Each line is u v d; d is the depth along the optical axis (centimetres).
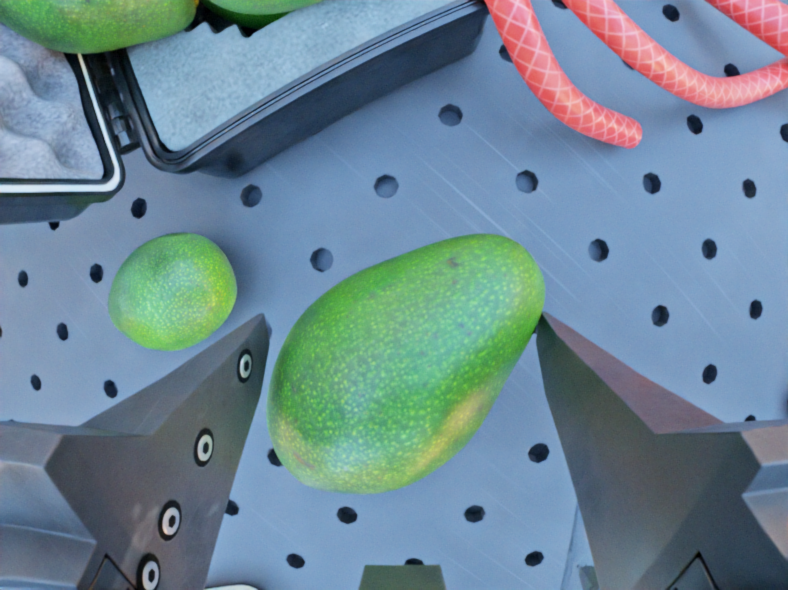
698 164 22.9
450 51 21.4
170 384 8.9
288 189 24.9
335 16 17.6
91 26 13.9
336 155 24.6
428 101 24.0
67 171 15.2
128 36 15.5
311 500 26.0
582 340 10.6
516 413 24.7
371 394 10.4
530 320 11.6
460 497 25.3
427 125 24.1
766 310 23.1
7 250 26.8
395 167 24.4
